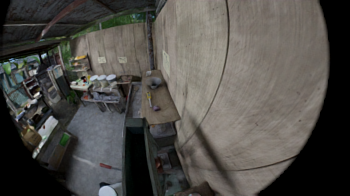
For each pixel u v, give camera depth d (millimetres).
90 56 1535
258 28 64
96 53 1568
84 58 1353
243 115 85
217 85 191
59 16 291
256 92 71
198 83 296
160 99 738
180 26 410
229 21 136
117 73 1853
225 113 142
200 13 228
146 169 76
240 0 79
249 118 66
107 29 1489
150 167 70
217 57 191
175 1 413
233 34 127
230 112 126
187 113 399
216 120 169
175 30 492
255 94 72
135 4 1366
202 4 203
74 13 606
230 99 137
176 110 592
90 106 1500
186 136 391
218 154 90
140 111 974
